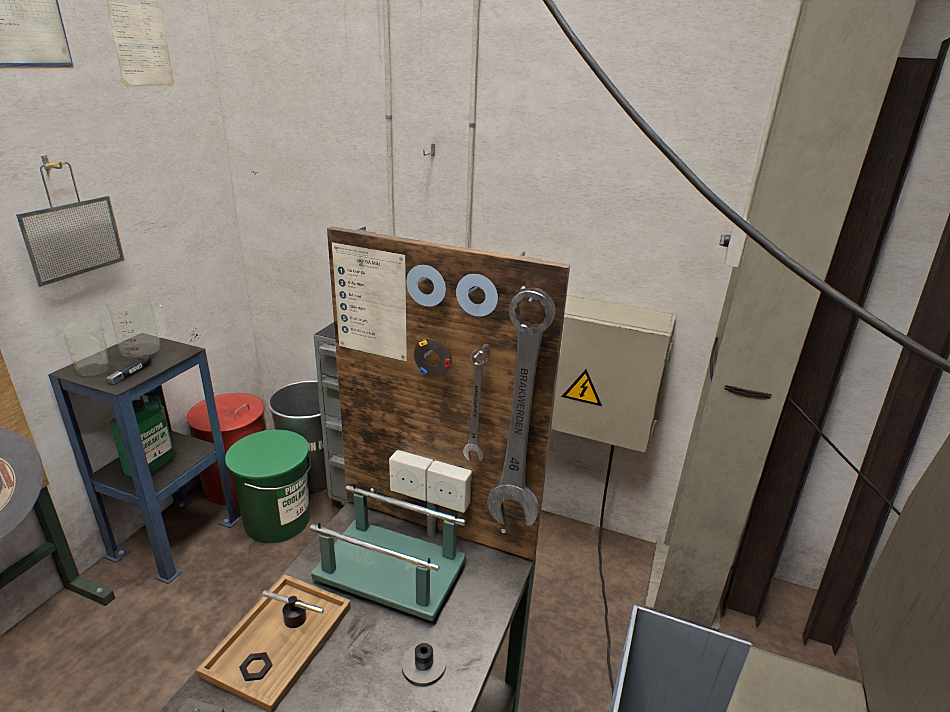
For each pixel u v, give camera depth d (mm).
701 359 2081
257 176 2438
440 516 1155
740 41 1661
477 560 1233
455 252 1002
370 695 965
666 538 2436
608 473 2289
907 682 760
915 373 1766
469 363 1086
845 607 2026
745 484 1824
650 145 1855
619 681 518
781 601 2244
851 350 1891
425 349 1078
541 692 1878
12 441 1737
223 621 2052
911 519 849
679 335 2074
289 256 2551
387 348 1140
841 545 1975
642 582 2293
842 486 2088
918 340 1740
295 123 2273
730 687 588
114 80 1934
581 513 2557
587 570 2334
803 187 1440
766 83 1679
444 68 1985
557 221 2063
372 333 1138
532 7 1814
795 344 1598
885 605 872
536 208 2070
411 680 983
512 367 1056
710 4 1650
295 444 2384
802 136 1397
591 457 2419
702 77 1729
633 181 1917
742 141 1760
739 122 1743
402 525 1313
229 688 952
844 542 1969
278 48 2171
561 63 1850
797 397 1890
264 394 2969
